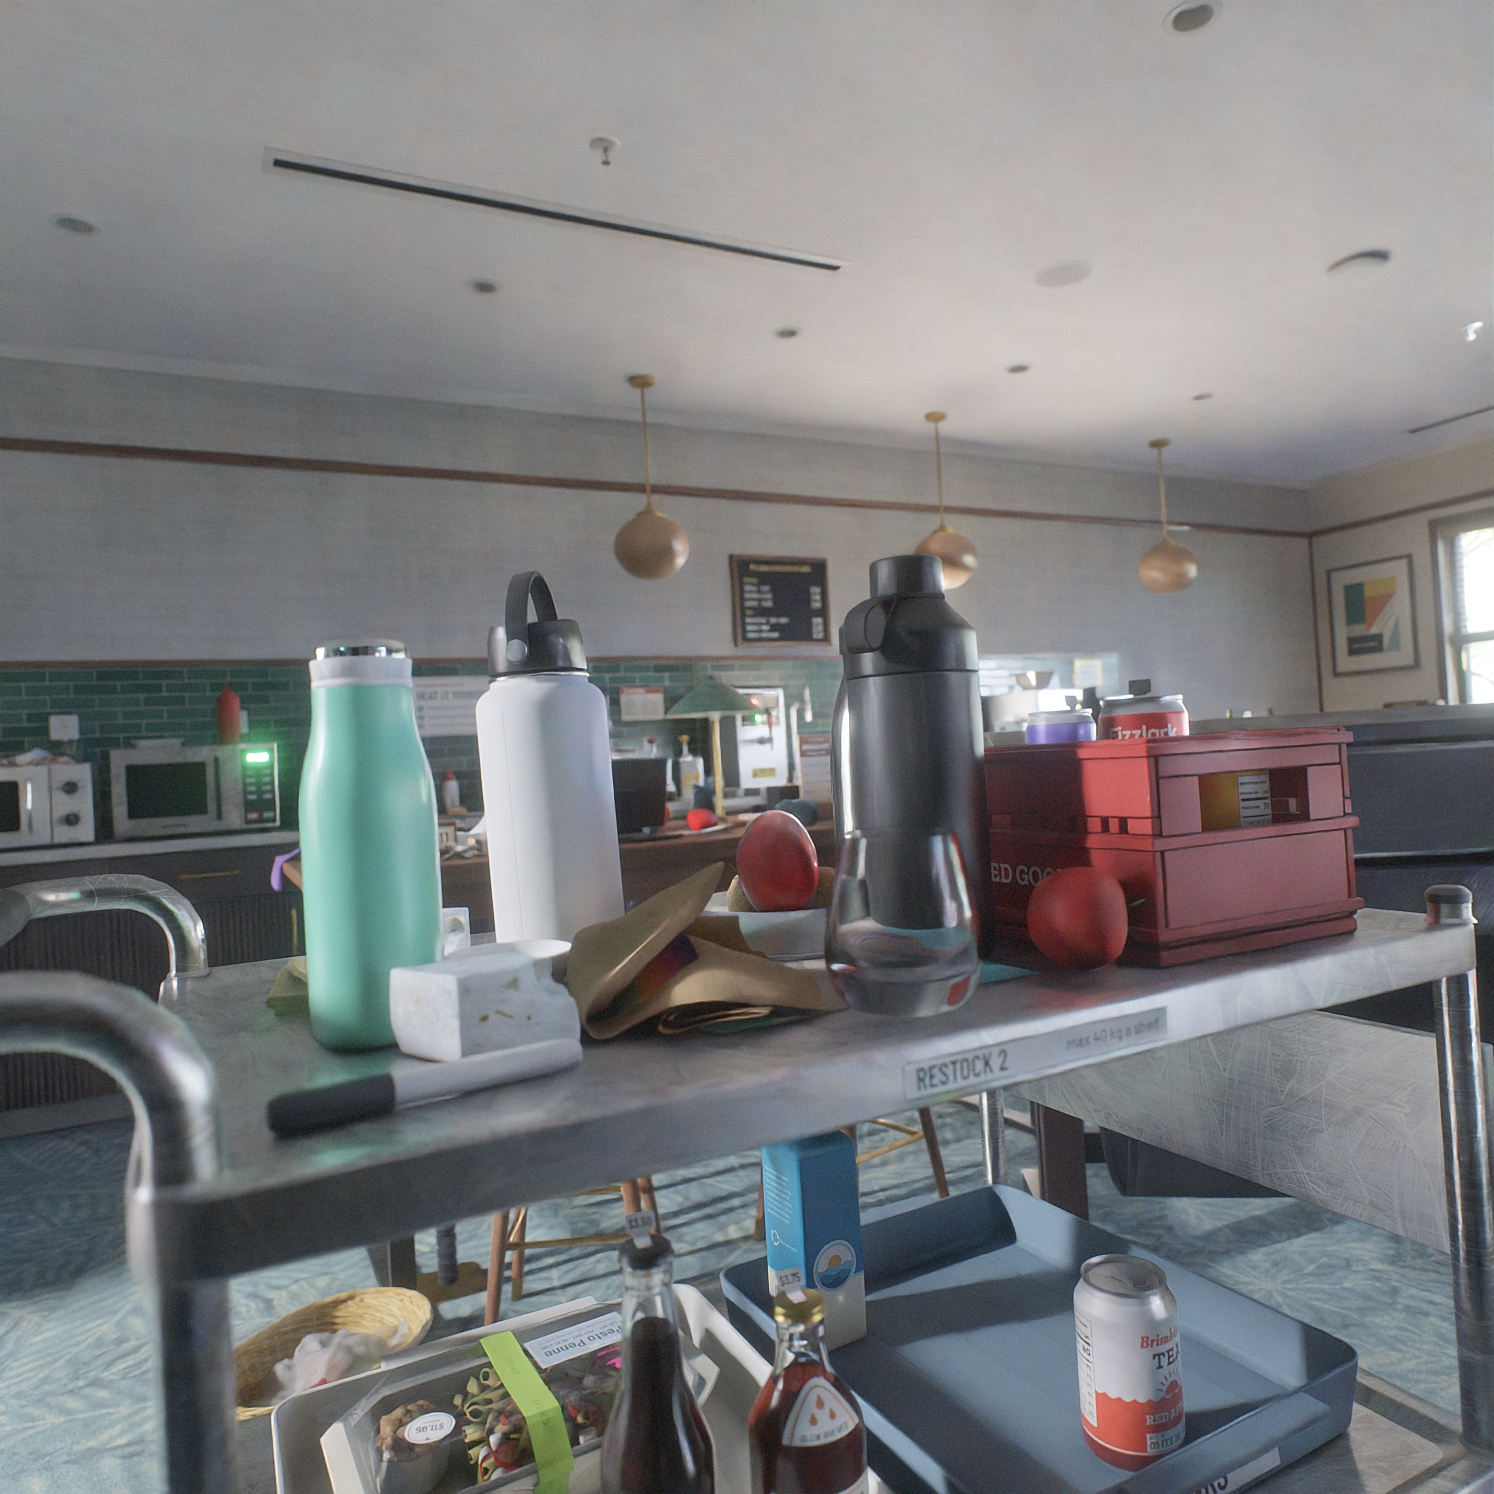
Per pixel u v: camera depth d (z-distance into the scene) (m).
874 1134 2.991
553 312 3.933
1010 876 0.776
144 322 3.815
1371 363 5.015
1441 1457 0.708
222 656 4.222
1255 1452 0.652
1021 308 4.146
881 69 2.647
